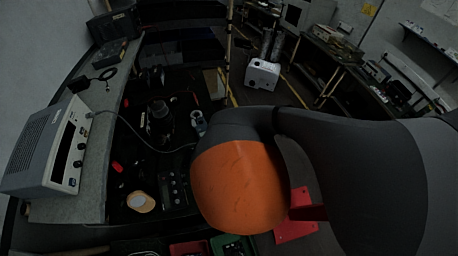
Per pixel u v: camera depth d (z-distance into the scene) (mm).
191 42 1328
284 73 2233
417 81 763
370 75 1062
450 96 478
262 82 1861
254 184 119
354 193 63
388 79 1013
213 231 429
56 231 221
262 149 148
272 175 130
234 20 3967
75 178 193
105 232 416
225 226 111
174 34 1572
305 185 1200
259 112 159
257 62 1673
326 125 100
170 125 686
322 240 893
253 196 114
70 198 188
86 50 510
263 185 120
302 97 1903
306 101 1858
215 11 911
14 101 180
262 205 112
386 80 1017
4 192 103
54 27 299
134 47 539
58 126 189
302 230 955
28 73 221
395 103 831
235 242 402
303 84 2086
